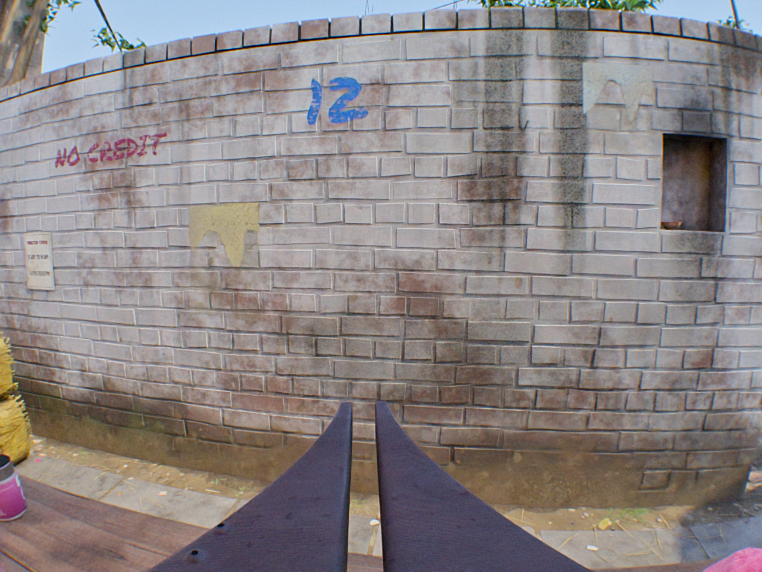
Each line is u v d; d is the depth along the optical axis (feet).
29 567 1.302
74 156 5.938
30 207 6.216
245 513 0.246
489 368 5.271
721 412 4.828
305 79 5.180
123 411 6.389
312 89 5.192
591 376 5.062
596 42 4.528
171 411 6.209
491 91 4.819
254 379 5.869
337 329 5.554
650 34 4.424
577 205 4.828
